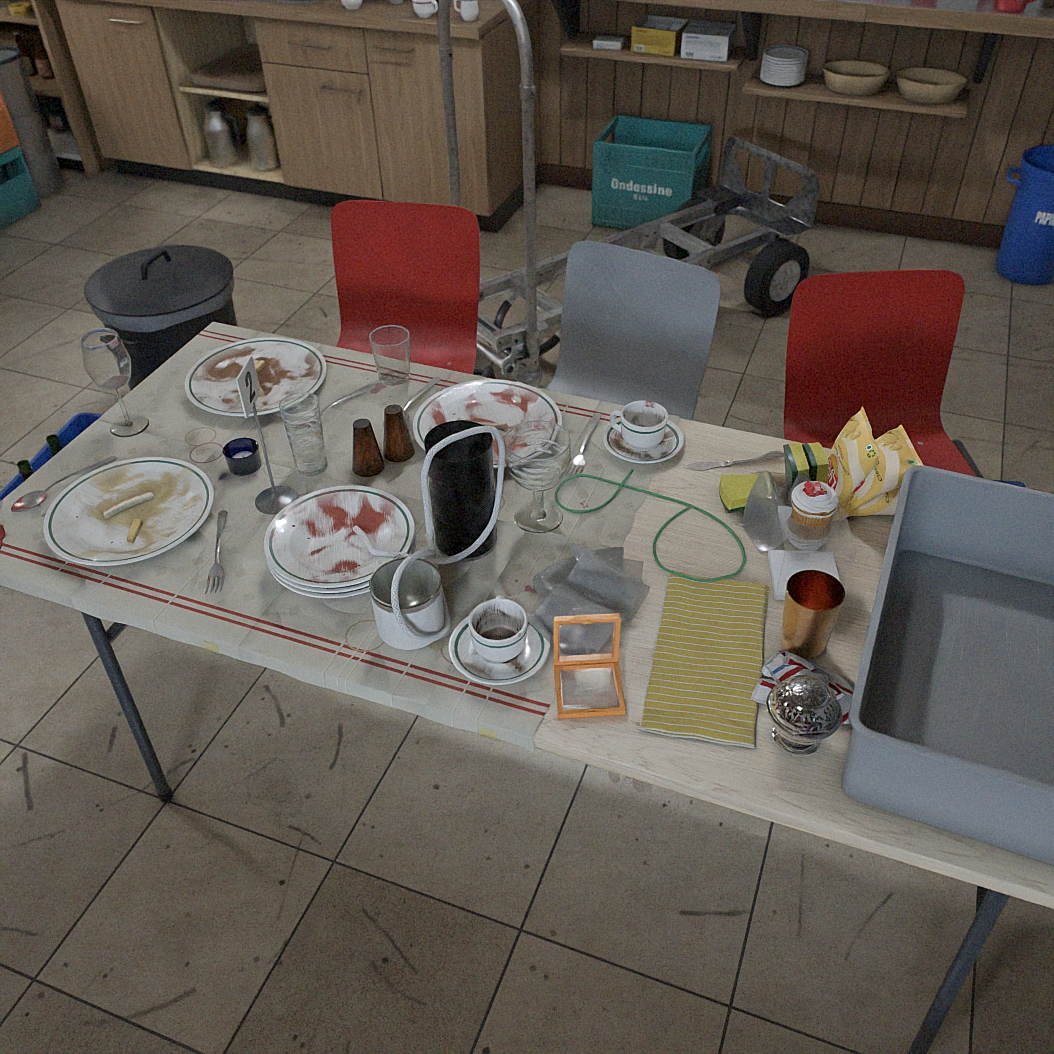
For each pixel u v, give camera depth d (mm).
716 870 1967
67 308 3655
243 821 2064
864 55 3623
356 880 1963
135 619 1495
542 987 1803
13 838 2044
